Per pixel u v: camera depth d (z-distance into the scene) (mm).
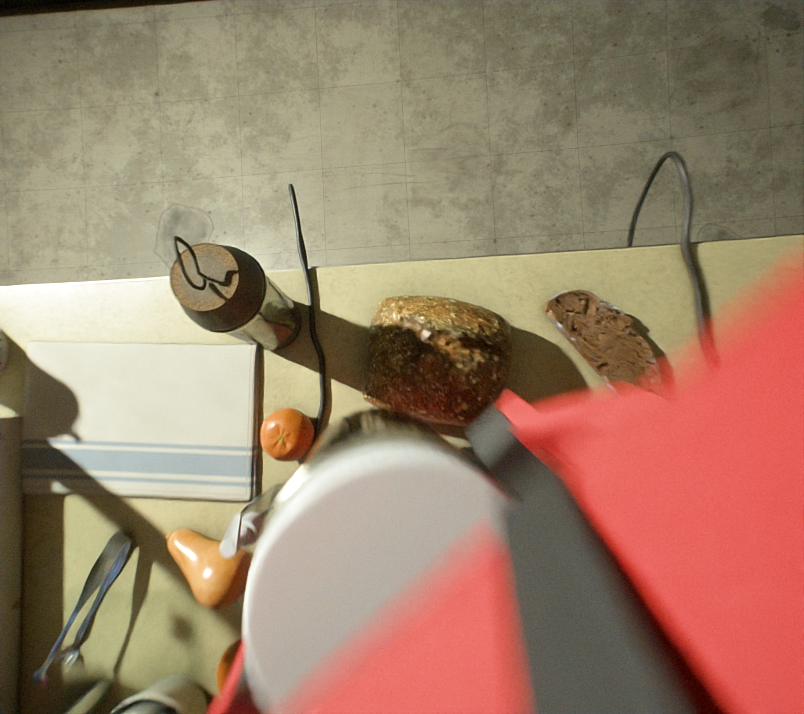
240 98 1475
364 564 73
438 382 406
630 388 55
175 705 443
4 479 498
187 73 1492
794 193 1328
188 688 481
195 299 312
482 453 78
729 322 468
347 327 500
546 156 1389
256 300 336
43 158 1522
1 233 1525
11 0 1519
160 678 503
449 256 1402
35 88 1532
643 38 1378
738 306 468
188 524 507
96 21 1523
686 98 1362
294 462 499
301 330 504
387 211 1423
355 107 1443
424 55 1431
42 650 515
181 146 1486
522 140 1396
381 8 1447
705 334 463
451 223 1405
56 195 1514
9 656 501
